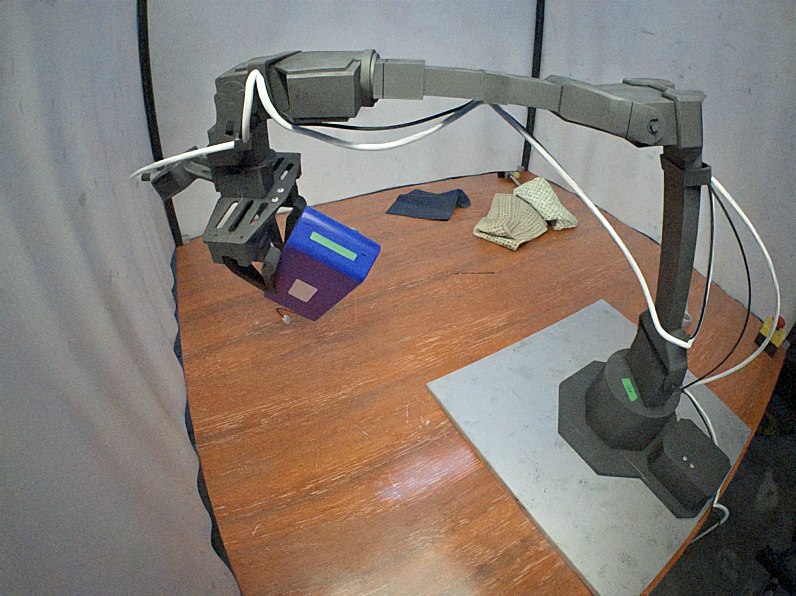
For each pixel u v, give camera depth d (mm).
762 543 805
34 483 95
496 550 355
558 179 1228
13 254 129
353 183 1057
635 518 351
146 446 275
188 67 655
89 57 252
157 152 713
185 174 300
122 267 358
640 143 218
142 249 500
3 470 78
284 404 517
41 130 159
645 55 737
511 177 1206
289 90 217
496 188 1163
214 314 664
